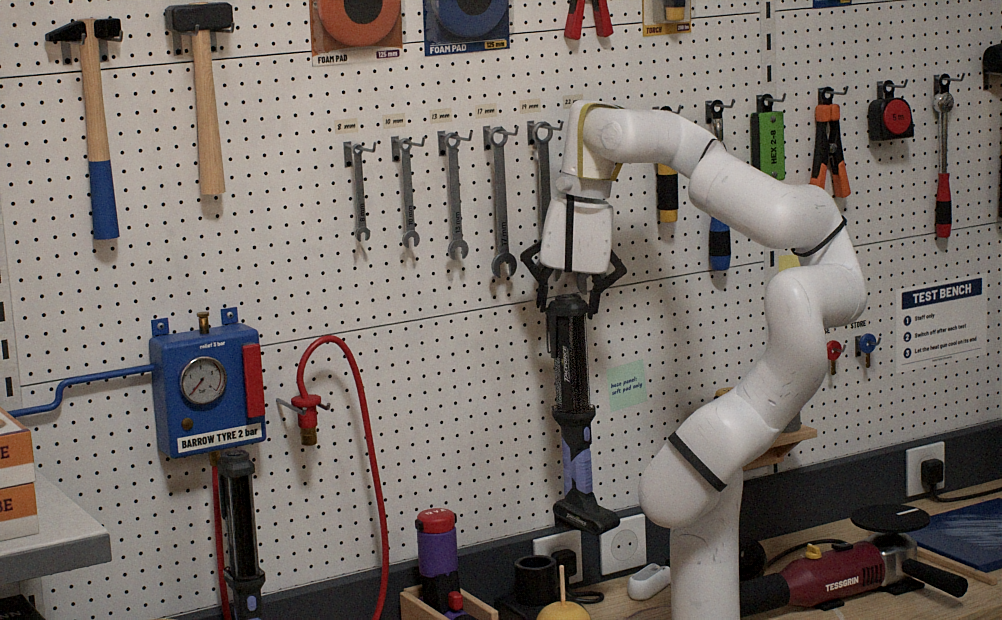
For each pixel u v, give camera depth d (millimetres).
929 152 3118
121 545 2501
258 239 2530
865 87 3026
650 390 2905
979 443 3246
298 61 2517
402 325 2664
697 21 2837
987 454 3261
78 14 2356
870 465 3125
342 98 2559
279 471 2602
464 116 2660
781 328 2340
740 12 2875
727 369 2976
